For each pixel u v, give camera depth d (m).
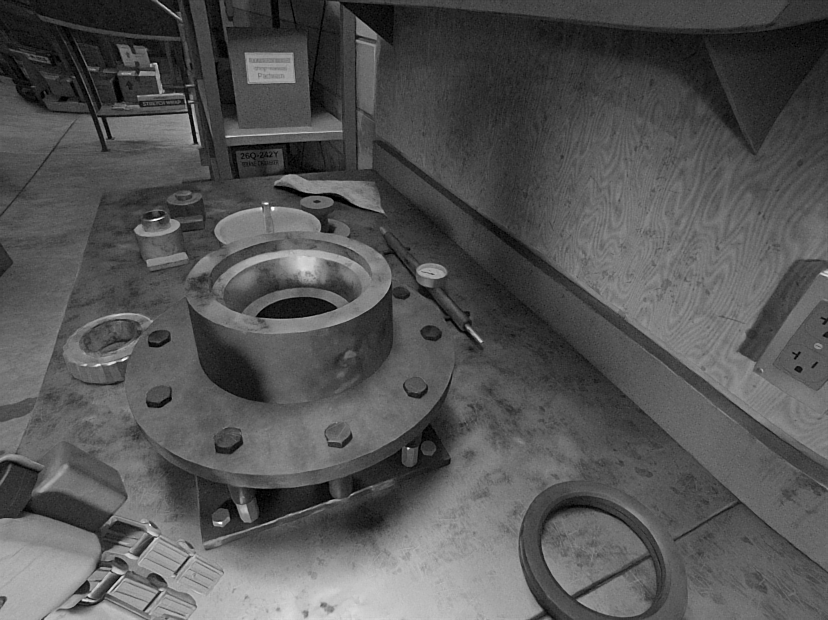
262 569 0.398
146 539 0.270
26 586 0.184
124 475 0.463
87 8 3.693
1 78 6.229
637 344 0.578
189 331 0.472
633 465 0.517
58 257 2.559
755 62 0.343
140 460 0.480
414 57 0.991
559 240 0.684
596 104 0.570
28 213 3.007
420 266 0.788
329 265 0.494
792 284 0.405
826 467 0.434
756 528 0.459
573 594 0.396
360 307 0.393
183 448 0.358
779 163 0.397
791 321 0.367
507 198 0.783
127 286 0.753
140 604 0.268
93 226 0.930
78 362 0.550
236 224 0.974
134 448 0.492
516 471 0.502
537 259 0.754
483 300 0.788
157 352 0.445
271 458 0.355
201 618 0.361
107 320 0.624
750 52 0.335
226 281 0.442
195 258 0.844
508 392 0.603
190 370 0.424
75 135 4.603
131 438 0.503
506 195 0.784
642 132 0.518
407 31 0.996
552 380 0.629
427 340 0.488
